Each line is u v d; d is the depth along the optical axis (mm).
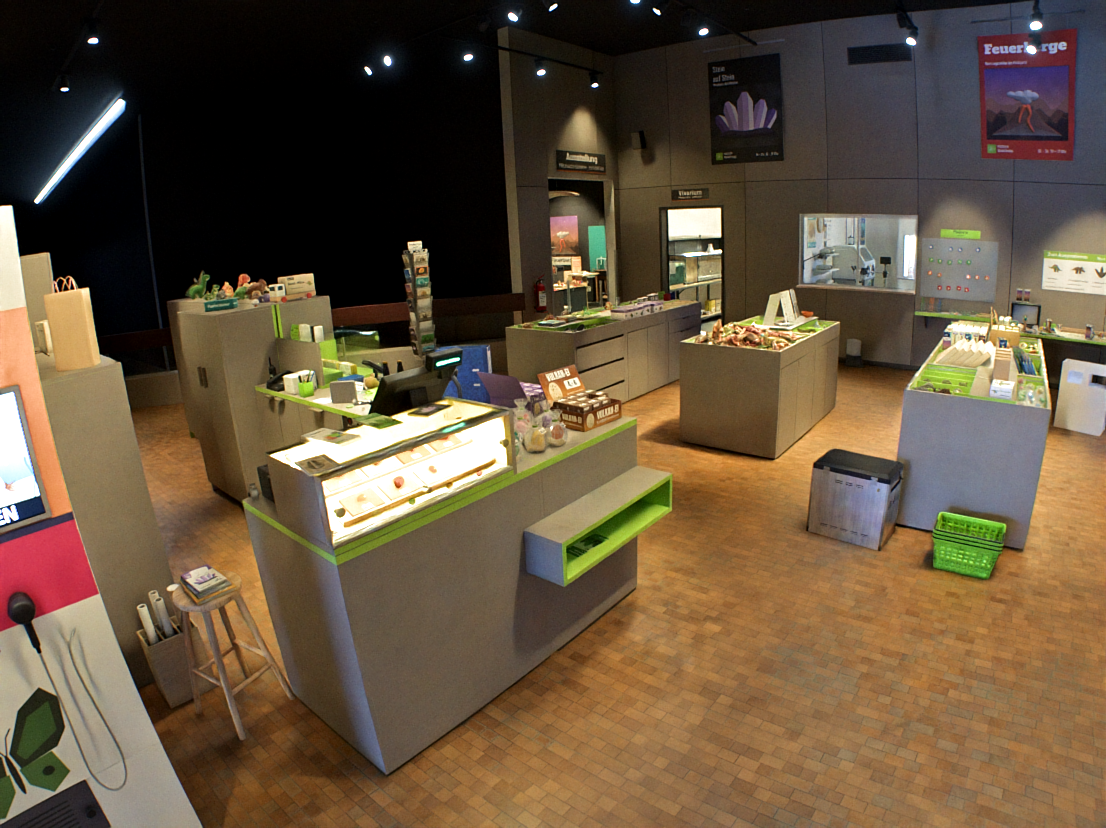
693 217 11804
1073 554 3093
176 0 5072
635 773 2099
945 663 2443
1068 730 1911
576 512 2646
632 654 2785
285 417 3992
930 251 7089
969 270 6828
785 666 2599
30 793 1263
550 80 8253
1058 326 6052
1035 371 3774
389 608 2031
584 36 8108
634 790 2021
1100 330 5939
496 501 2368
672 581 3368
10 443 1204
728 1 6631
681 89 8686
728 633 2878
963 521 3250
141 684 2514
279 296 4312
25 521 1245
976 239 6690
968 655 2463
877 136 7142
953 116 6461
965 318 6791
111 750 1437
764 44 7715
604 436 2865
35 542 1272
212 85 8392
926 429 3486
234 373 4107
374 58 6950
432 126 8806
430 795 2029
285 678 2659
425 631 2171
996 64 5918
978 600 2849
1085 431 4964
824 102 7449
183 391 6178
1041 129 5808
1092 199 5666
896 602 2952
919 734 2077
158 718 2324
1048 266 6186
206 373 4302
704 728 2292
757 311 8857
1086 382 4891
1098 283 5837
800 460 4936
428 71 8591
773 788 1956
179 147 9755
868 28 6783
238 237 10966
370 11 6439
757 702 2401
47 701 1299
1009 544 3265
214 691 2537
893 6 6275
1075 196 5784
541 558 2486
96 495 2317
